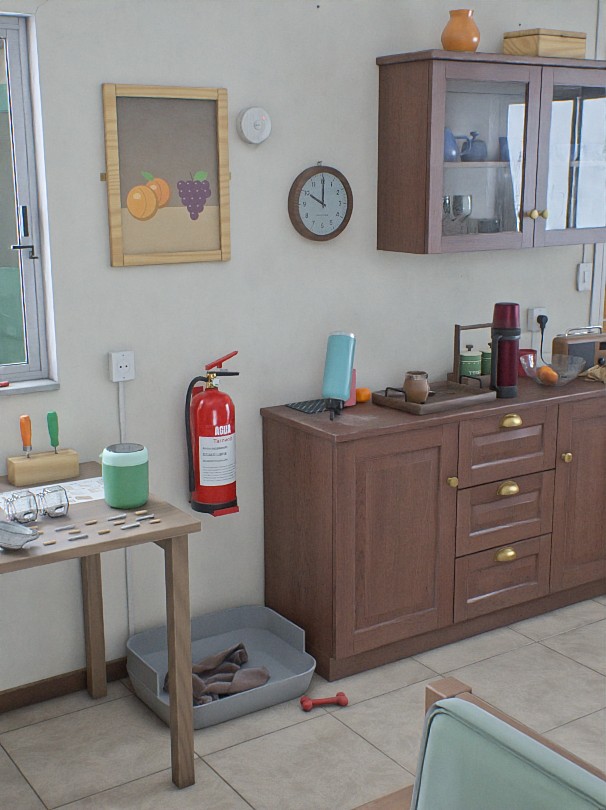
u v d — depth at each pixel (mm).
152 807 2810
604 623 3920
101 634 3344
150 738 3145
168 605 2791
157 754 3060
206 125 3294
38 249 3161
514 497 3759
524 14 3934
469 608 3728
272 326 3580
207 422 3332
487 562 3734
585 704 3335
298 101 3472
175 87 3202
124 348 3294
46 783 2922
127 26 3107
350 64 3556
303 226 3532
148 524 2707
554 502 3870
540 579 3907
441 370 4040
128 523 2715
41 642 3327
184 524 2706
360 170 3659
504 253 4106
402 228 3624
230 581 3683
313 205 3550
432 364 4009
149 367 3353
